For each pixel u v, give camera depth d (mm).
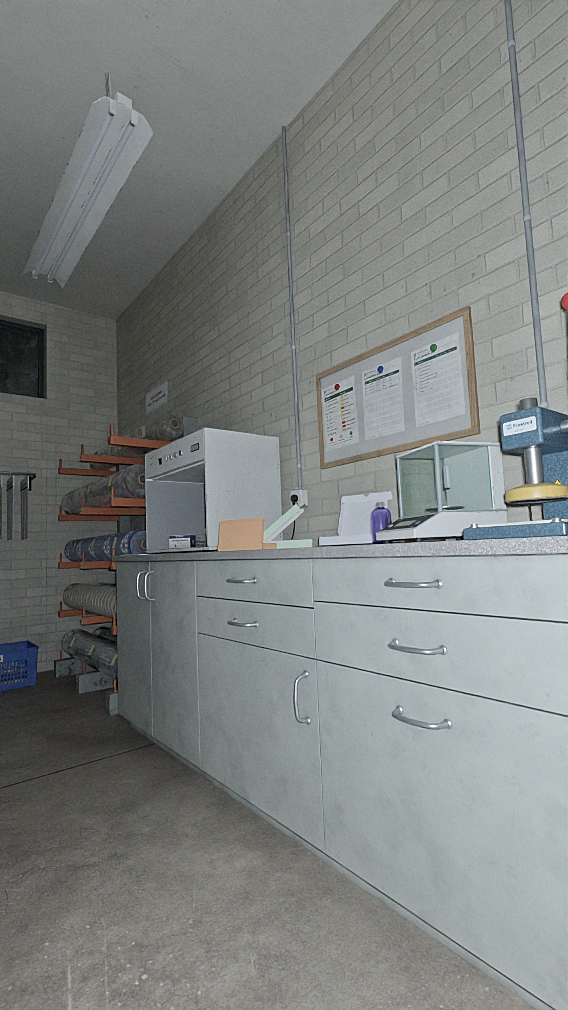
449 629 1040
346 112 2241
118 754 2254
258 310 2768
